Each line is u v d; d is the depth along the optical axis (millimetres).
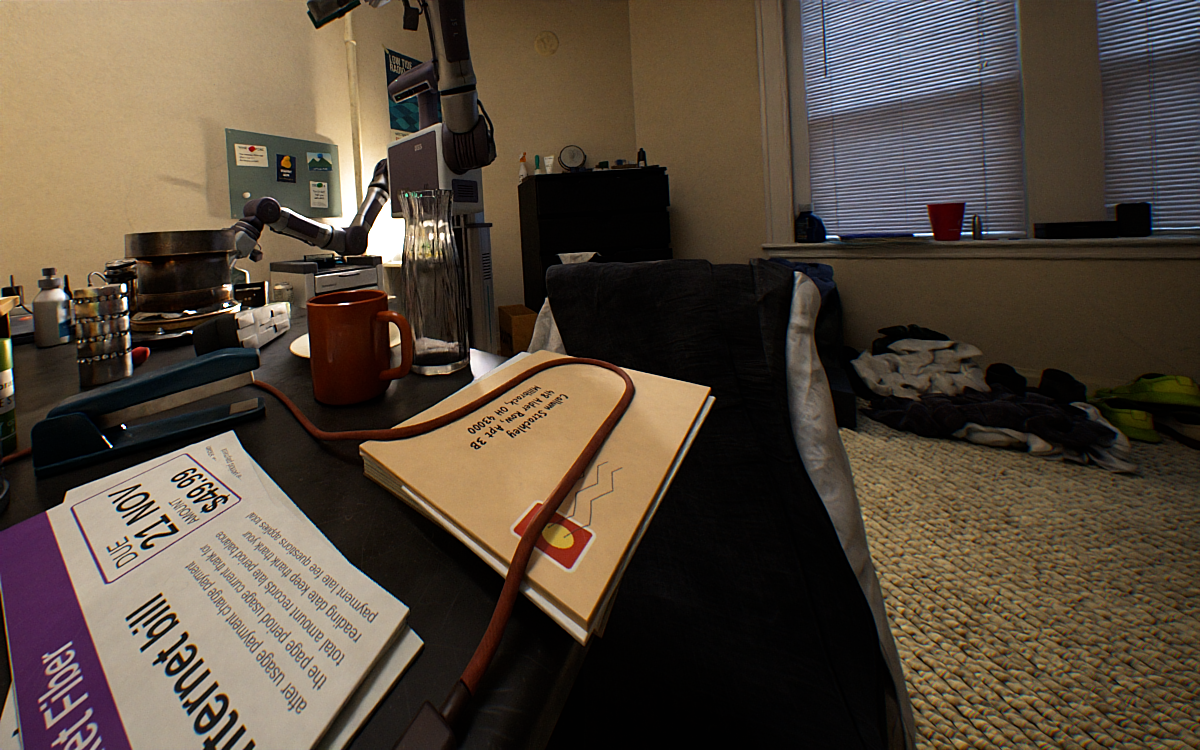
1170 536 893
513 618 139
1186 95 1359
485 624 137
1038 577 823
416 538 178
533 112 2612
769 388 436
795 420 413
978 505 1020
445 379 369
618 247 2152
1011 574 826
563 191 2069
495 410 262
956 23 1703
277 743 102
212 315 622
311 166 1716
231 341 458
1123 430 1261
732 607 363
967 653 695
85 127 1168
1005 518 972
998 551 886
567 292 645
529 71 2608
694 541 413
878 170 1896
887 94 1858
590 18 2608
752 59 2147
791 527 396
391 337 510
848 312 1927
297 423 299
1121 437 1116
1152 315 1374
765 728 291
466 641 132
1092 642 693
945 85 1734
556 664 126
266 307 546
